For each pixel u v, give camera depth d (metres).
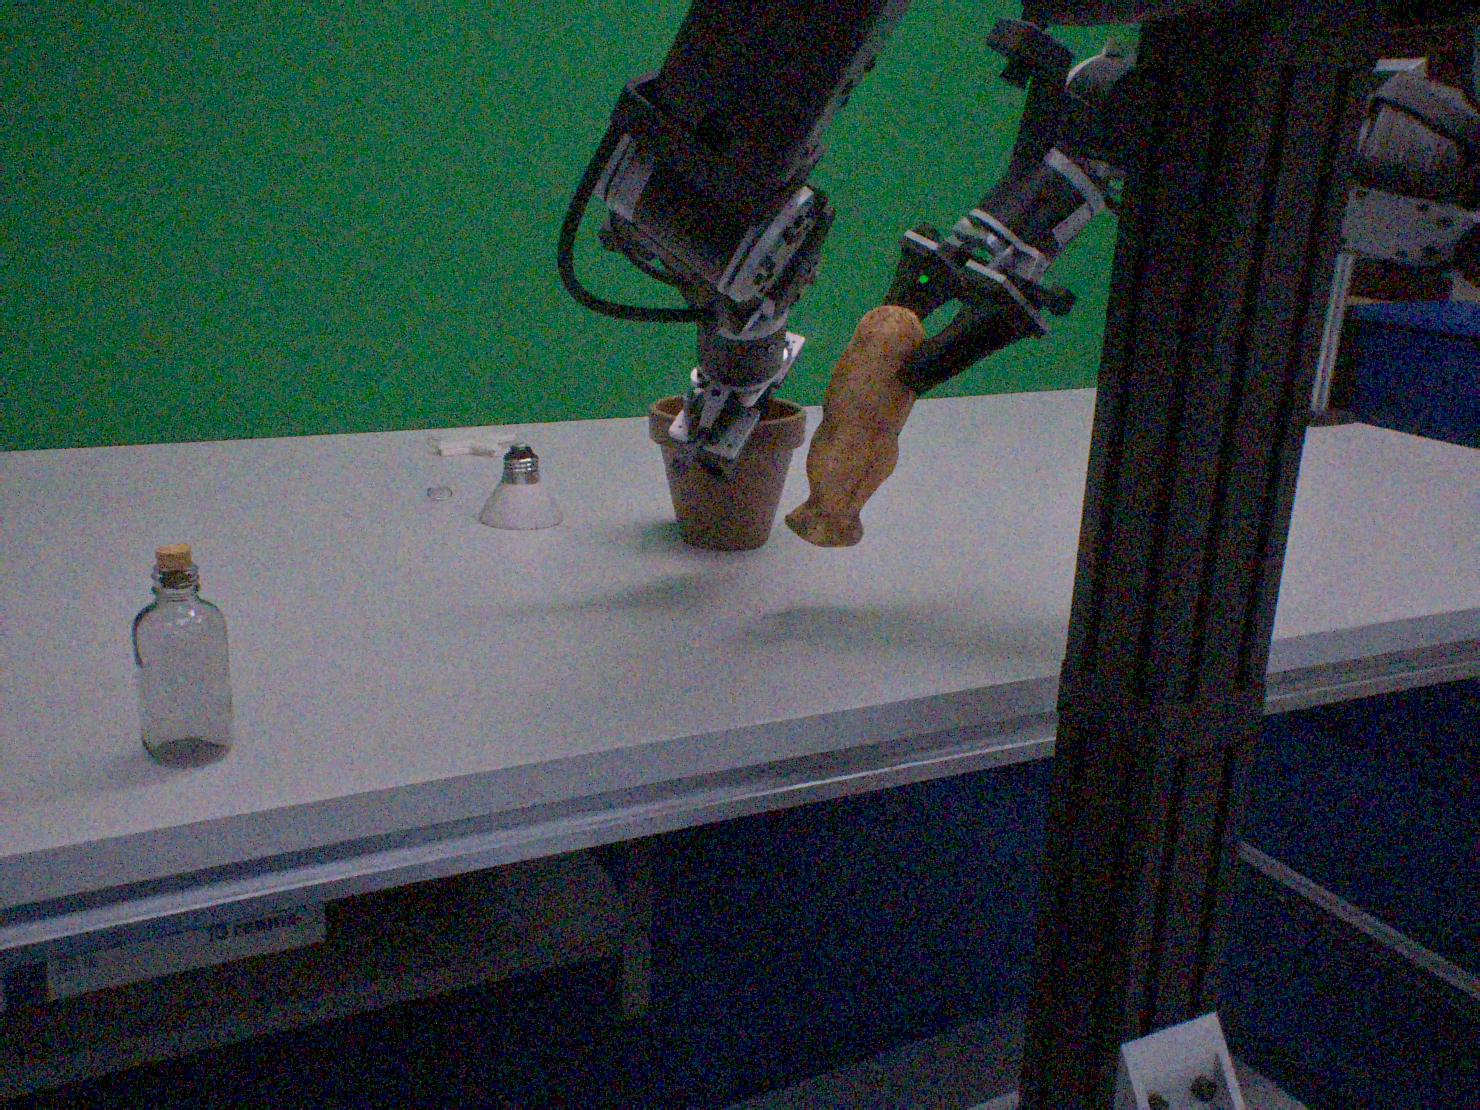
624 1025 1.741
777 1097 0.889
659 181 0.616
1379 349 2.439
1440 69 2.640
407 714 0.746
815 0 0.527
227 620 0.870
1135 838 0.645
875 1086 0.903
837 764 0.808
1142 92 0.592
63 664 0.796
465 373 1.397
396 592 0.930
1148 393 0.607
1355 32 0.560
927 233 0.920
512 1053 1.684
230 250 1.273
